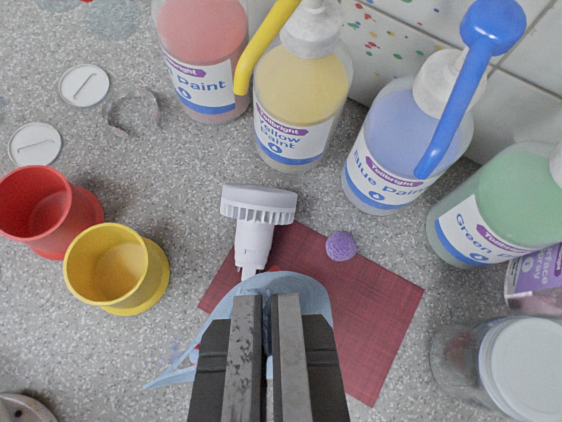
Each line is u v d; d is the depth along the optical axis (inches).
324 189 18.70
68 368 16.28
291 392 2.99
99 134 19.04
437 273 17.84
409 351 16.91
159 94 19.71
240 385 3.07
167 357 16.52
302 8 11.37
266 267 17.55
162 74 20.01
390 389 16.49
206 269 17.53
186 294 17.22
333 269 17.63
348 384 16.41
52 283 17.14
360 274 17.62
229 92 17.00
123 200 18.22
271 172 18.83
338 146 19.31
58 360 16.35
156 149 18.94
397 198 15.92
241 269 17.49
